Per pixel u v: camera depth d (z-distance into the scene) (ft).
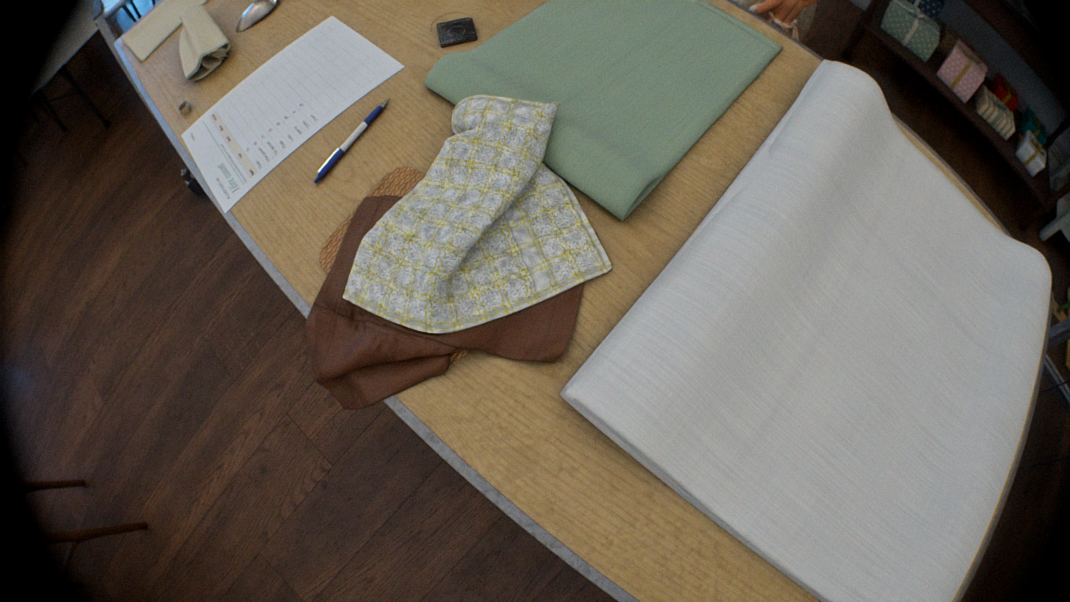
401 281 1.594
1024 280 1.574
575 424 1.532
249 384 4.002
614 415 1.442
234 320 4.194
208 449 3.778
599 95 1.934
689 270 1.613
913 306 1.648
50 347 3.980
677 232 1.753
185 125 1.934
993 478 1.300
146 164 4.843
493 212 1.612
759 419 1.500
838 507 1.406
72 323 4.104
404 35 2.081
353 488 3.757
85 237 4.498
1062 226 4.301
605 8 2.137
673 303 1.560
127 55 2.211
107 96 5.403
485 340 1.569
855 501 1.409
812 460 1.461
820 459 1.461
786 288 1.599
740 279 1.554
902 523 1.357
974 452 1.373
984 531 1.254
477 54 1.982
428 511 3.725
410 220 1.635
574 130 1.771
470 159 1.687
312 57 2.043
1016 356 1.461
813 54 2.133
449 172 1.717
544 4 2.136
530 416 1.538
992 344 1.553
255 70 2.032
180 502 3.580
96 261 4.383
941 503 1.337
